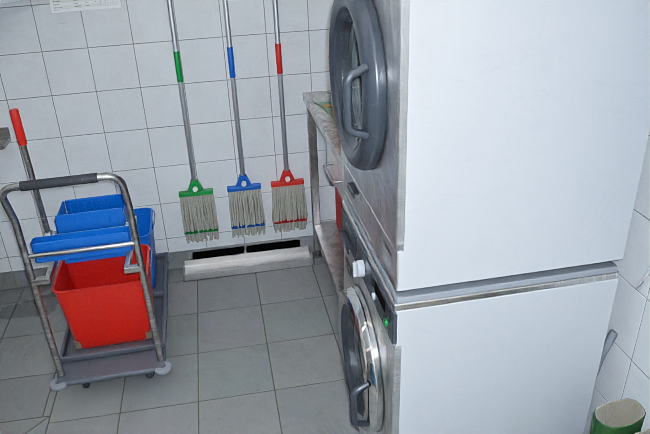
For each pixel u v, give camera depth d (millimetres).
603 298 1574
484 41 1207
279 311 2895
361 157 1430
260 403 2359
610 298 1579
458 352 1561
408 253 1397
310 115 2957
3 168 2865
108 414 2330
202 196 3055
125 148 2935
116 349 2435
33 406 2373
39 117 2794
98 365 2388
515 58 1235
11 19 2589
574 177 1390
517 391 1667
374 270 1620
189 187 3023
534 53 1238
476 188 1354
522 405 1696
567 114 1315
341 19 1528
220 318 2861
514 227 1420
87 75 2753
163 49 2767
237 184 3064
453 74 1226
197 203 3059
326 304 2933
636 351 1610
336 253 2963
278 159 3109
